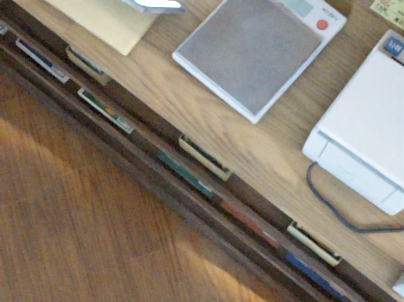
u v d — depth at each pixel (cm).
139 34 111.2
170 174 152.4
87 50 111.8
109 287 186.4
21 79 183.8
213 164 127.1
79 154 196.4
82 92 157.4
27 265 187.8
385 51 100.7
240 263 187.3
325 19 111.5
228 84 107.6
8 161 195.6
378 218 104.8
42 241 189.6
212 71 108.1
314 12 111.9
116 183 194.2
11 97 200.8
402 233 104.2
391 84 95.6
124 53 110.6
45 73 158.6
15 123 198.7
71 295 185.7
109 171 195.2
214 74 108.0
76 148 196.9
